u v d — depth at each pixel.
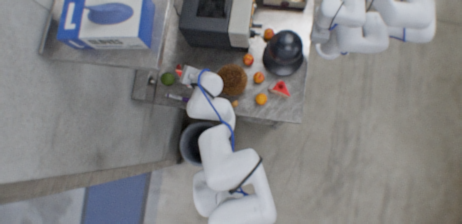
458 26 2.014
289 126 2.073
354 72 2.070
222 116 0.824
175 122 1.893
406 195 1.900
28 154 0.651
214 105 0.805
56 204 2.208
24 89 0.615
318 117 2.057
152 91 1.255
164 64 1.300
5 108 0.565
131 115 1.219
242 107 1.227
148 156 1.484
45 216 2.206
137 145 1.324
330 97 2.066
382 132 1.985
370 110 2.017
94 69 0.897
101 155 1.011
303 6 1.224
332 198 1.964
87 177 0.927
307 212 1.972
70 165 0.831
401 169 1.930
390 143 1.966
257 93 1.228
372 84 2.041
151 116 1.452
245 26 1.052
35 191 0.681
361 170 1.966
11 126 0.588
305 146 2.039
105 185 2.176
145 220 2.102
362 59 2.076
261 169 0.617
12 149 0.597
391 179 1.930
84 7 0.546
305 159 2.026
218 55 1.274
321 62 2.111
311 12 1.250
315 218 1.959
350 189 1.957
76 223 2.165
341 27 0.924
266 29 1.218
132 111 1.223
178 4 1.335
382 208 1.909
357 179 1.961
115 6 0.577
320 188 1.984
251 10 1.068
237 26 1.056
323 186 1.984
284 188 2.015
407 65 2.027
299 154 2.036
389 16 0.809
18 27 0.568
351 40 0.899
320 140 2.032
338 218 1.939
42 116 0.688
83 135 0.884
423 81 1.995
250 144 2.089
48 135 0.719
